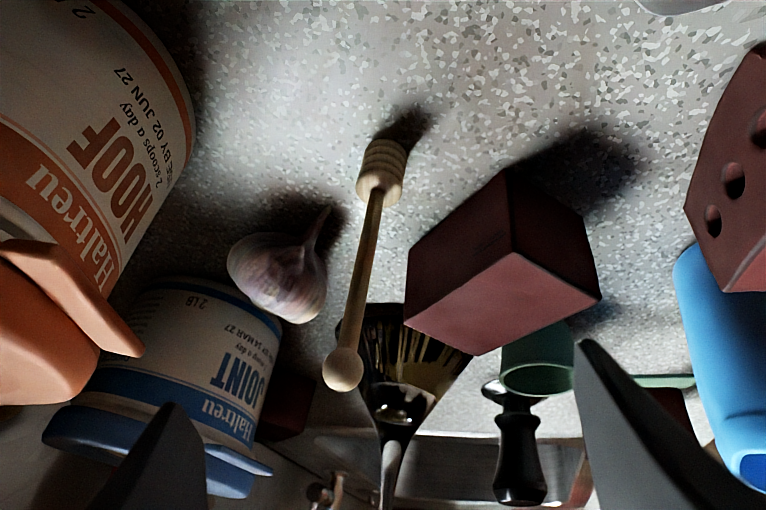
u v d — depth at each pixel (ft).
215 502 1.770
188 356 0.828
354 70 0.519
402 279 0.851
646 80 0.467
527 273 0.517
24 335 0.306
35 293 0.310
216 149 0.652
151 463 0.189
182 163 0.607
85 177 0.390
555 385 0.896
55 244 0.277
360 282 0.447
